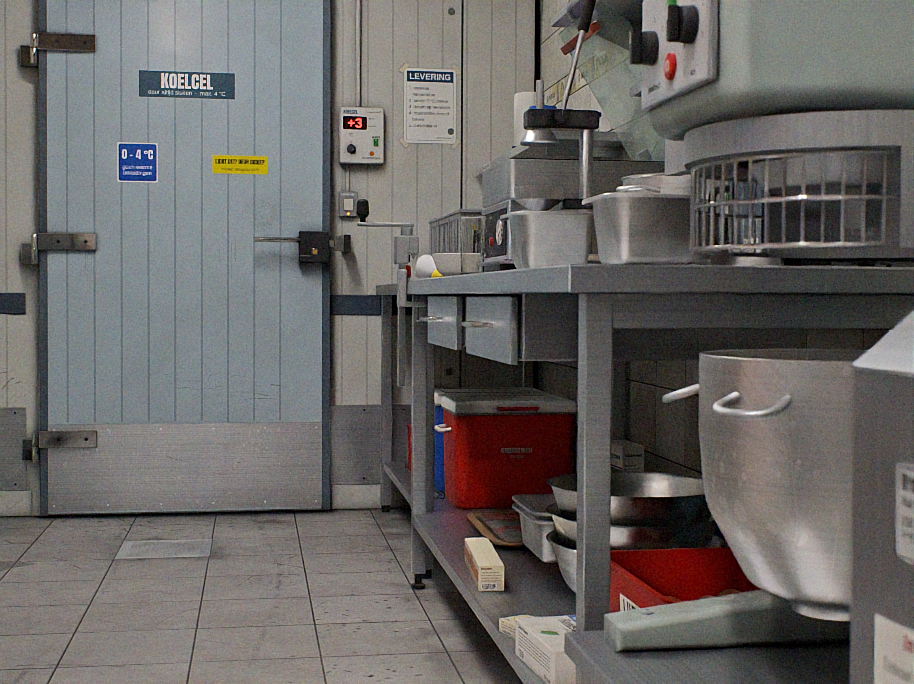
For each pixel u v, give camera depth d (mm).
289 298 4916
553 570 2928
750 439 1334
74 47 4744
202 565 3991
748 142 1306
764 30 1261
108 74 4781
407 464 4802
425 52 5051
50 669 2872
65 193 4769
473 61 5083
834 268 1797
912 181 1249
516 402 3900
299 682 2786
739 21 1262
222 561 4051
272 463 4923
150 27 4801
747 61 1261
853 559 855
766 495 1326
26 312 4833
